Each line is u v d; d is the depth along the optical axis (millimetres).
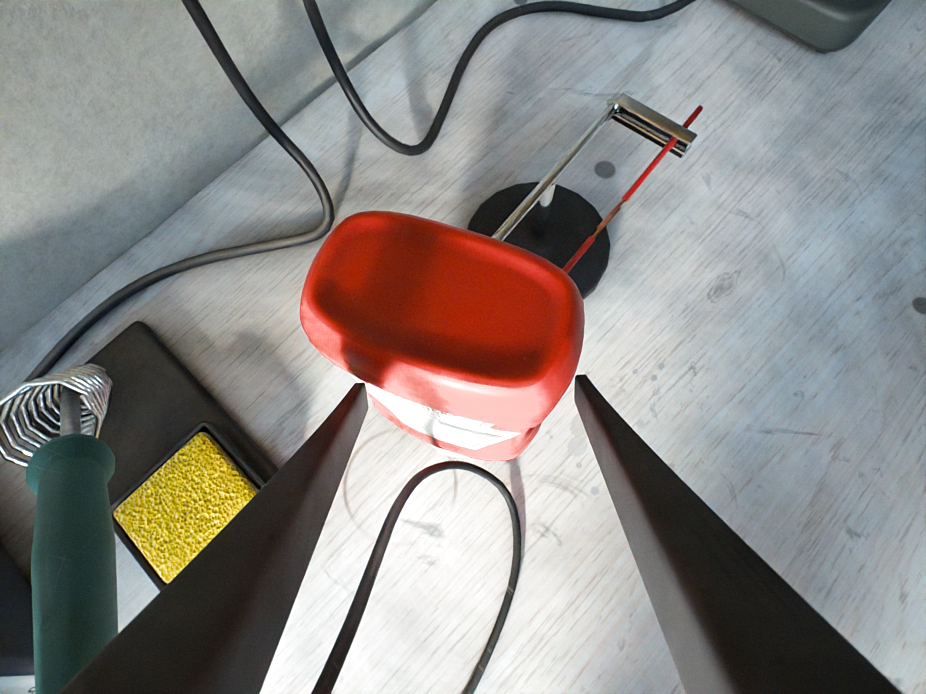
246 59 333
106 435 291
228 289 331
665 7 377
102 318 328
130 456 286
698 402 294
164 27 284
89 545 158
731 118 356
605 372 302
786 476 279
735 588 80
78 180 304
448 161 355
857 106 355
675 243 327
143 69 290
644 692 250
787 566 265
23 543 285
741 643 71
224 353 316
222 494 262
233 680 77
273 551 95
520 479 285
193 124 335
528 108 367
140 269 338
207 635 77
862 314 306
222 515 259
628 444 124
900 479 276
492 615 263
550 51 383
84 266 343
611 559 269
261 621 87
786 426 287
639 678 252
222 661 75
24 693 237
